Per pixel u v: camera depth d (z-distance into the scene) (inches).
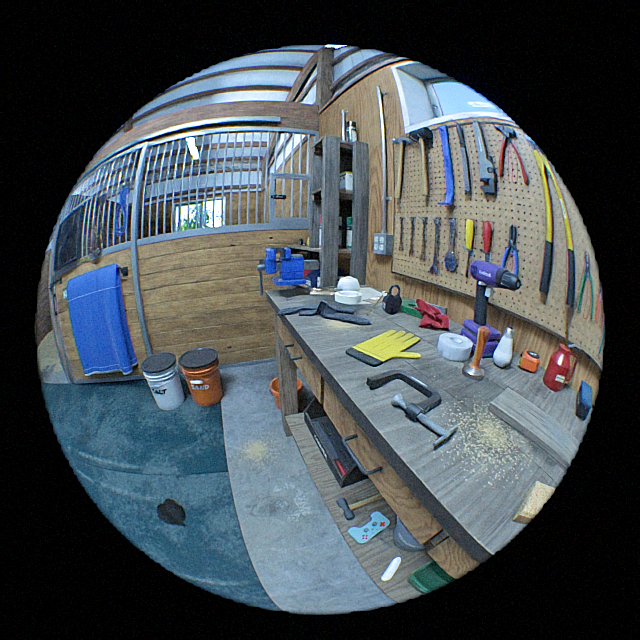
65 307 46.34
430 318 29.52
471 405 14.48
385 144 37.86
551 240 13.82
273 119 55.56
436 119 23.31
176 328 73.48
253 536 29.17
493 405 13.16
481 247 24.89
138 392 64.50
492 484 7.80
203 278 71.73
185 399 65.75
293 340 34.48
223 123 51.41
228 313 79.26
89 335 51.22
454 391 16.32
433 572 14.49
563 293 14.11
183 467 41.80
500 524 4.94
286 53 43.74
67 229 33.27
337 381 18.21
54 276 37.72
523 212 16.93
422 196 32.63
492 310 25.87
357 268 53.66
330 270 51.46
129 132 33.66
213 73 46.27
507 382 16.55
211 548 24.00
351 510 30.29
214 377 63.57
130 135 35.36
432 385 17.28
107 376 63.65
